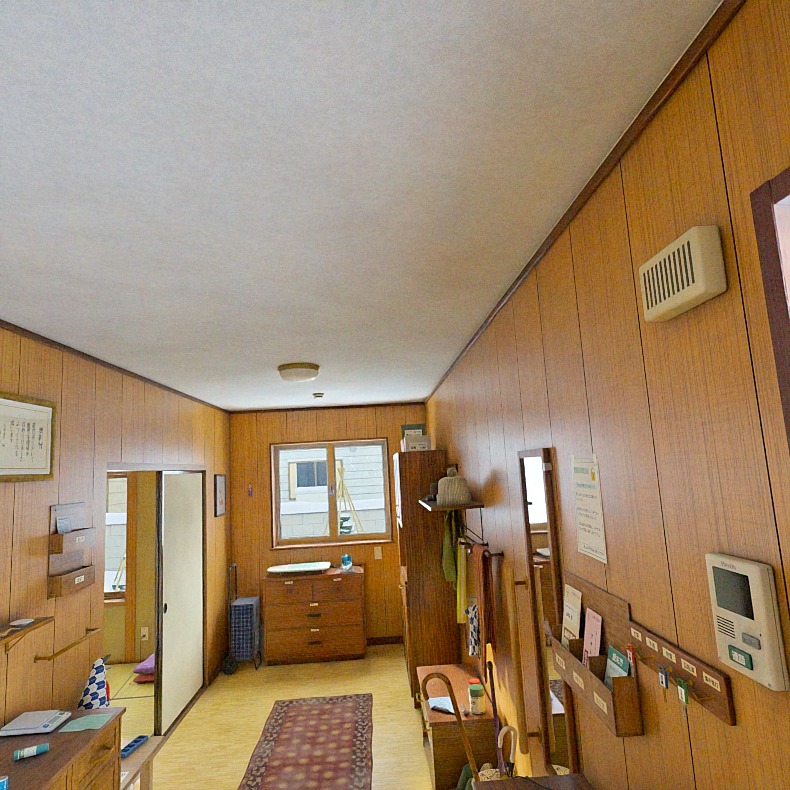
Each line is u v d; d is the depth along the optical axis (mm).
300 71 938
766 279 781
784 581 789
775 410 788
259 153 1169
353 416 5764
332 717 3884
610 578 1376
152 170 1211
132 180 1247
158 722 3689
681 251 921
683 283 918
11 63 887
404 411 5792
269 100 1006
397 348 3146
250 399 4906
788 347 747
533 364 1927
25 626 2119
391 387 4650
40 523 2418
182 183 1271
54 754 1884
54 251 1600
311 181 1292
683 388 1015
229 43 869
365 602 5506
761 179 794
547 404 1796
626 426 1249
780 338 760
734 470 884
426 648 4027
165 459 3905
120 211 1386
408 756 3317
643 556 1199
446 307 2383
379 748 3430
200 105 1009
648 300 1035
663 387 1084
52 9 791
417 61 929
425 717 3160
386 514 5793
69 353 2710
